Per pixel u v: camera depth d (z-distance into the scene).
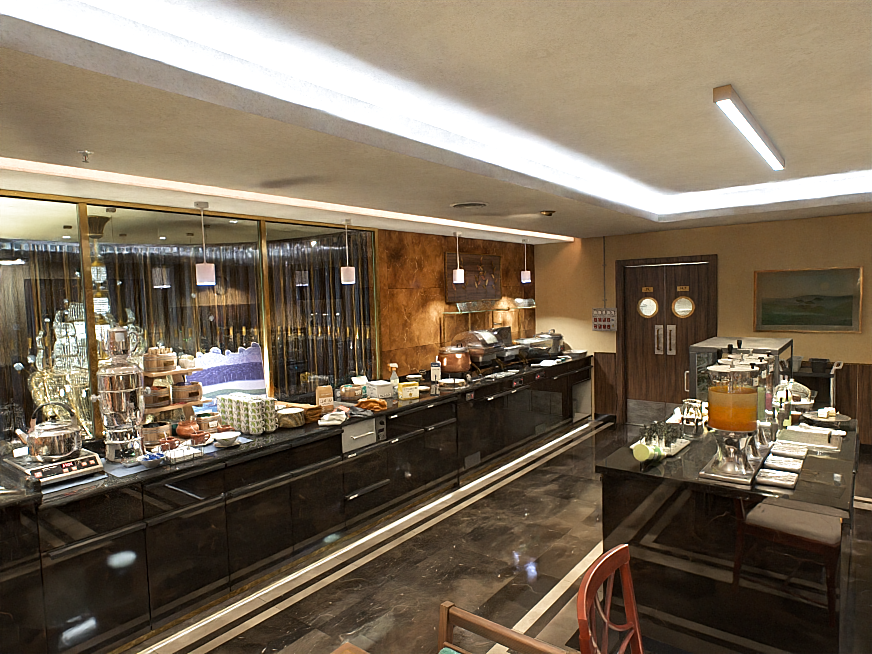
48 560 2.492
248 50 2.005
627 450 2.928
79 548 2.563
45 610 2.487
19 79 1.610
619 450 2.933
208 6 1.695
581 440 6.421
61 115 1.928
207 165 2.713
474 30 1.904
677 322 6.685
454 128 3.039
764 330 6.072
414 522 4.269
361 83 2.351
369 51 2.043
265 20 1.791
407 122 2.809
